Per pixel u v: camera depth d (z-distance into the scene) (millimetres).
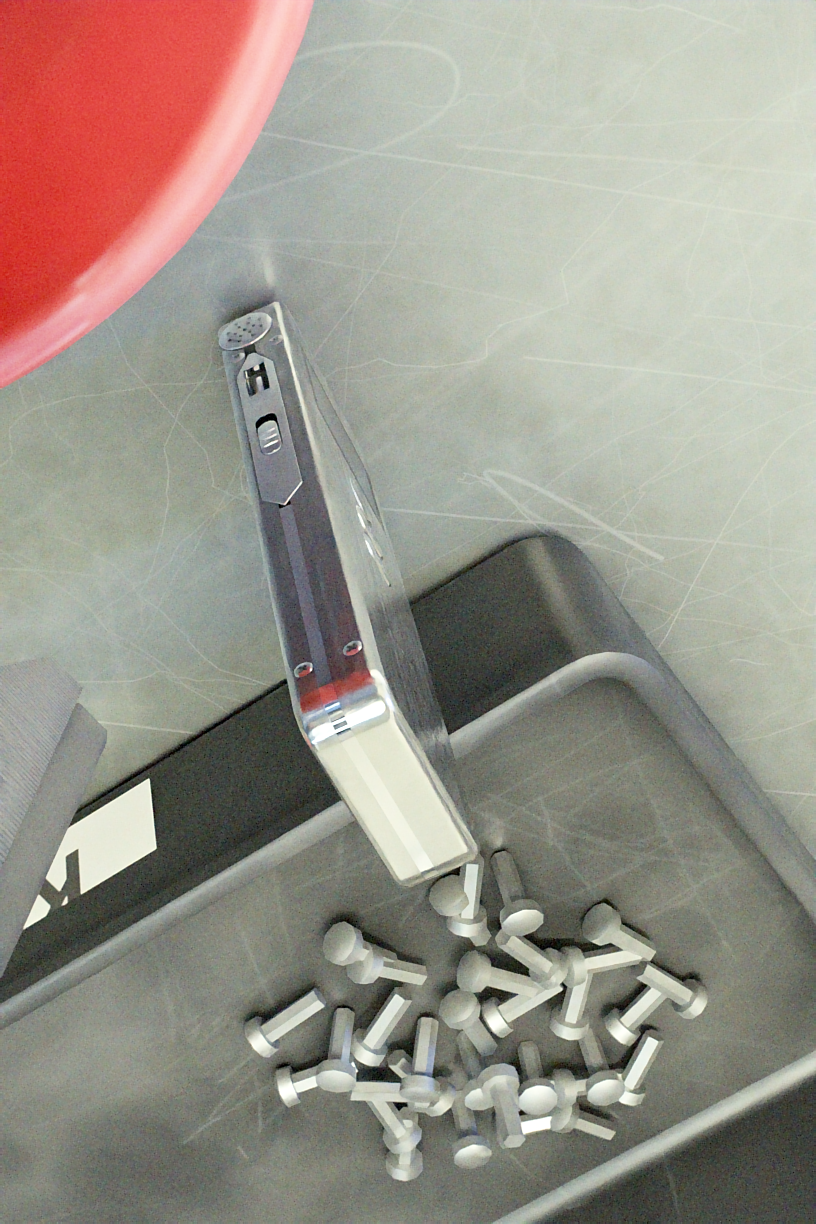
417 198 263
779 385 293
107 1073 355
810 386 294
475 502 296
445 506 295
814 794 349
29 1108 357
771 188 272
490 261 271
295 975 348
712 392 291
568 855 341
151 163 157
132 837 301
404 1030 362
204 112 152
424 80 253
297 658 207
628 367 286
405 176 261
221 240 262
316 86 251
